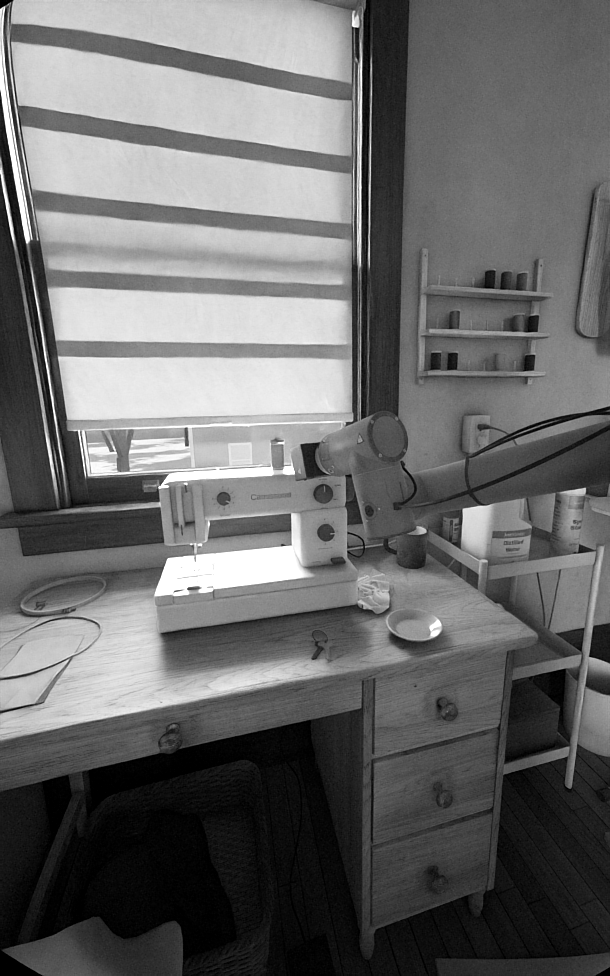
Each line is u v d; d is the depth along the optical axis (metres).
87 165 0.844
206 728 0.592
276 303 0.995
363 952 0.803
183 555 1.051
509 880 0.935
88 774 1.048
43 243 0.850
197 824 0.992
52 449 0.921
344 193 0.986
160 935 0.567
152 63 0.840
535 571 0.944
